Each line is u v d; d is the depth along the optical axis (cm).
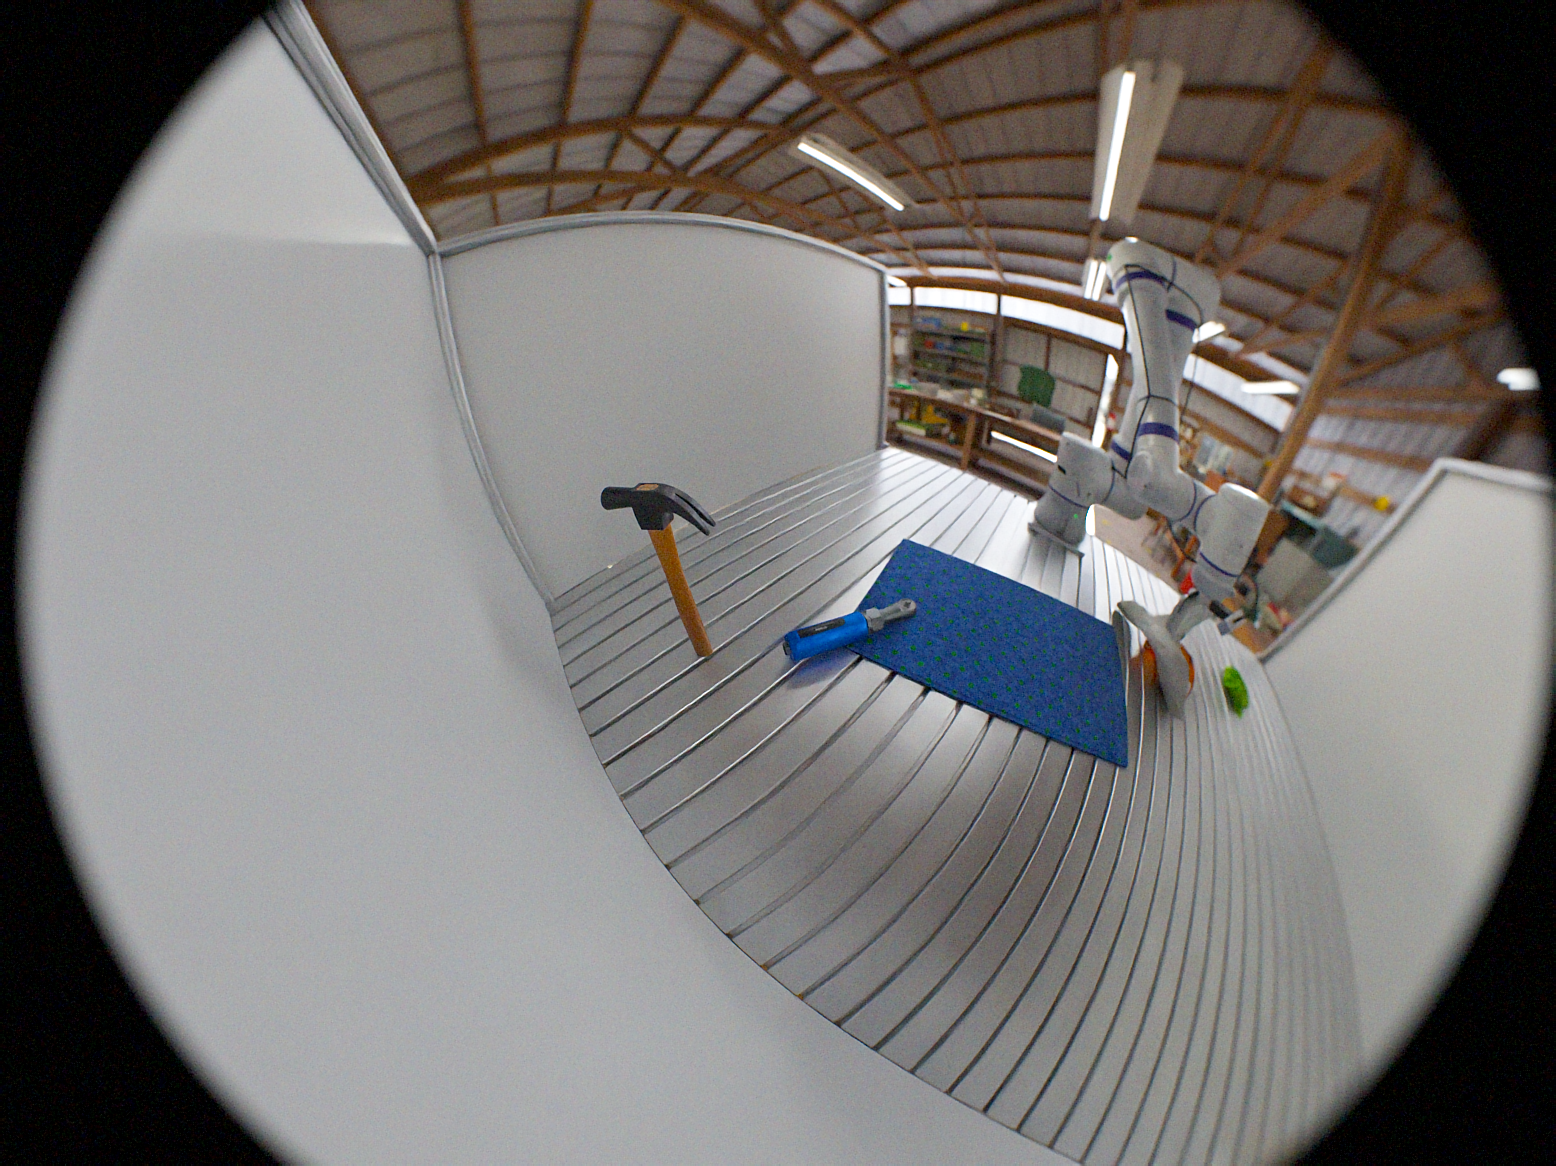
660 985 5.4
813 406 85.2
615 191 112.4
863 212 230.3
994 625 45.8
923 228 229.2
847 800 28.9
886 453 111.8
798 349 70.3
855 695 39.7
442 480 17.8
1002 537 66.5
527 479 42.1
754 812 28.3
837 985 10.8
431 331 11.7
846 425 99.7
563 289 26.5
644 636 49.0
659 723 37.0
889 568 58.5
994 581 54.0
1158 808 12.6
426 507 13.7
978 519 73.1
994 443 458.8
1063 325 260.2
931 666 41.4
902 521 72.3
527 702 22.2
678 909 15.5
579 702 38.5
